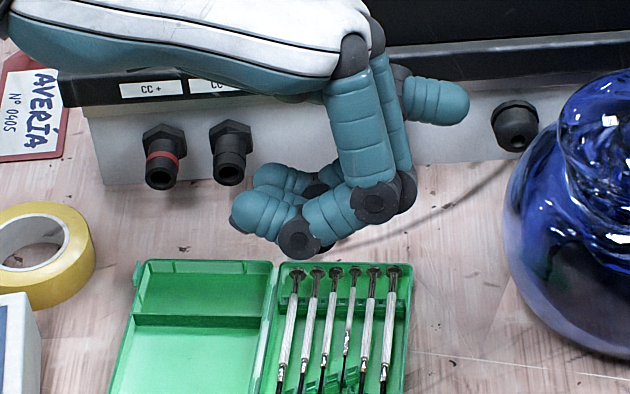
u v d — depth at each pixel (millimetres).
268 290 678
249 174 755
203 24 409
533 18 684
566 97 718
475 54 688
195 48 412
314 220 436
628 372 634
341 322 670
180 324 676
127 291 700
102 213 744
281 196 456
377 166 426
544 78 707
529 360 644
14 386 614
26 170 775
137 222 736
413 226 716
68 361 669
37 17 405
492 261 693
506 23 686
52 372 664
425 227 715
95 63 411
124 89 703
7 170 777
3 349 630
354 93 418
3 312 647
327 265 690
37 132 797
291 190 468
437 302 676
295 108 724
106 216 742
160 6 407
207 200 744
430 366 647
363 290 684
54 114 808
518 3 678
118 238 729
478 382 637
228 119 724
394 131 443
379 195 429
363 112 420
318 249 440
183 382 651
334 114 422
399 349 654
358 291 684
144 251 720
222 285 695
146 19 405
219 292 692
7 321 643
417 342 658
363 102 419
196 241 722
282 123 730
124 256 718
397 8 680
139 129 733
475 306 672
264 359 646
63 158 780
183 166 751
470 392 633
